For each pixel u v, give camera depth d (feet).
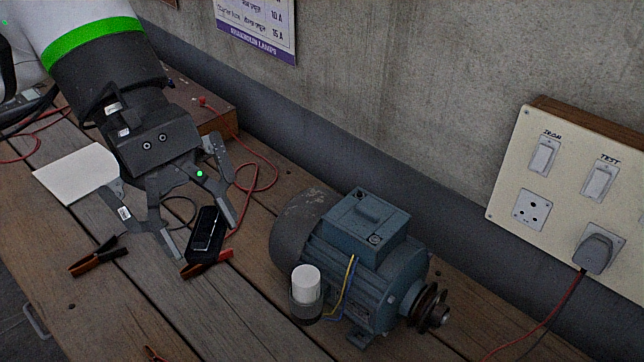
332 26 2.709
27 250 2.823
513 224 2.256
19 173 3.345
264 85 3.480
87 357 2.325
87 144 3.612
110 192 1.550
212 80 3.992
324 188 2.565
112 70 1.463
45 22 1.431
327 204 2.413
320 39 2.830
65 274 2.697
